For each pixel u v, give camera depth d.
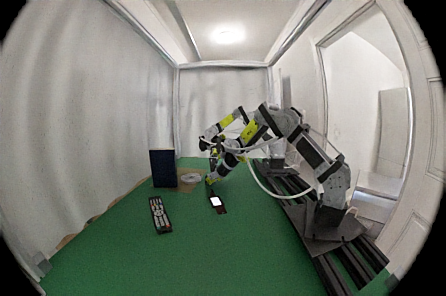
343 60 1.055
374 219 0.489
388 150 0.883
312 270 0.136
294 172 0.611
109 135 0.410
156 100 0.773
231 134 1.072
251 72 0.984
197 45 2.377
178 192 0.529
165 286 0.136
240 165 0.882
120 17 0.294
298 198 0.398
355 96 1.106
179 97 1.057
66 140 0.222
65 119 0.215
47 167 0.146
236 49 2.553
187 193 0.525
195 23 1.632
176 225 0.330
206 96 1.040
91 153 0.311
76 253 0.119
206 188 0.573
